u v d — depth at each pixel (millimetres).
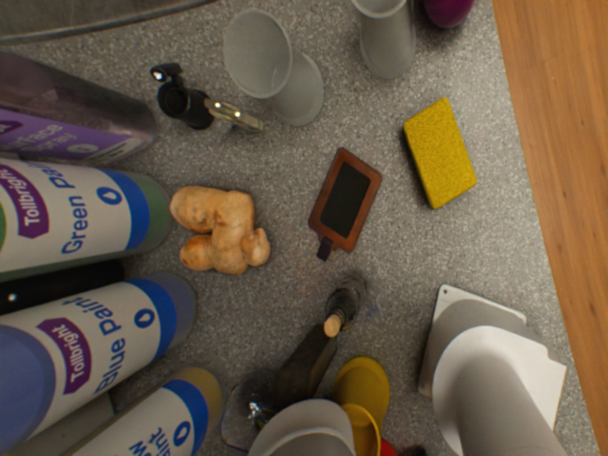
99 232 269
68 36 329
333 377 347
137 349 276
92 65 330
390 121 334
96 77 331
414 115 305
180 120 311
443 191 307
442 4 276
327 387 348
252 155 335
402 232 340
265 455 144
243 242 305
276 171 336
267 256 315
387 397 341
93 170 284
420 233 340
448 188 307
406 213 339
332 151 335
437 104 303
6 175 231
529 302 344
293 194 337
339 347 346
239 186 336
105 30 329
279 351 346
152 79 331
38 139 265
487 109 334
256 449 169
